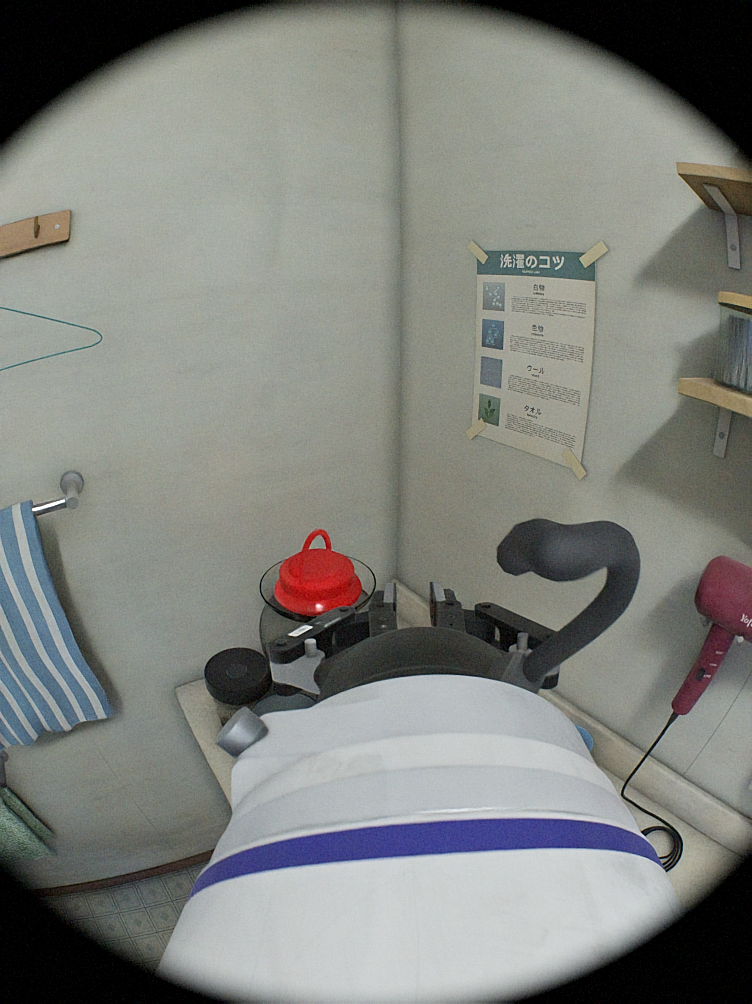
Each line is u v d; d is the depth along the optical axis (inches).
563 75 14.75
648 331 18.11
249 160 22.26
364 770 2.78
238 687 27.04
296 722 3.65
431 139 24.44
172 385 25.61
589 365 21.44
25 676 21.30
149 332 23.60
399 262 31.07
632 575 3.18
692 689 16.80
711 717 18.25
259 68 18.99
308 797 2.63
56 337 20.36
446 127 23.00
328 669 7.05
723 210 11.77
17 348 19.09
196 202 21.82
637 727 22.85
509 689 3.92
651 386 18.90
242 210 23.61
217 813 40.21
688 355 16.71
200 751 36.13
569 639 3.92
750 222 11.30
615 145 15.05
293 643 7.91
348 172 26.06
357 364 32.35
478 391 28.48
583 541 2.09
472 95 20.16
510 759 2.75
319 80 21.48
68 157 15.83
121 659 29.20
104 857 33.22
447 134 23.22
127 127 16.94
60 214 17.00
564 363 22.70
